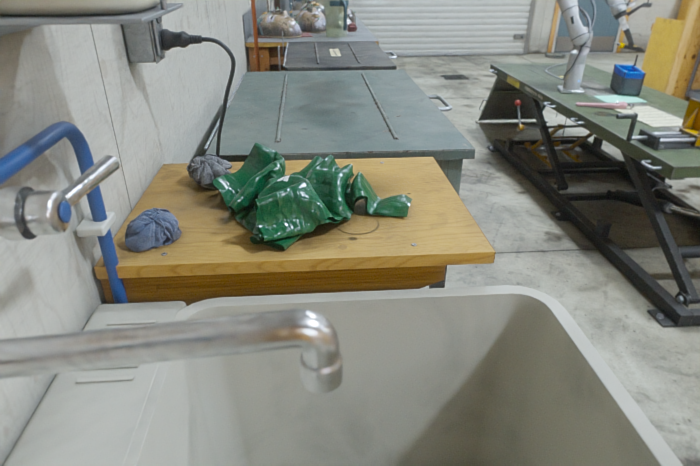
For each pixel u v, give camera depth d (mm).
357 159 947
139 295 648
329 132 1074
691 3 4397
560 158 3555
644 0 7216
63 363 262
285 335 265
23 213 325
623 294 2117
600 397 508
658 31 4824
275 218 649
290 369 663
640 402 1602
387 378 681
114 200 702
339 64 1762
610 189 3079
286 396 681
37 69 513
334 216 723
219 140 904
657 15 7327
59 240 545
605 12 7257
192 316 603
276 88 1437
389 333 651
